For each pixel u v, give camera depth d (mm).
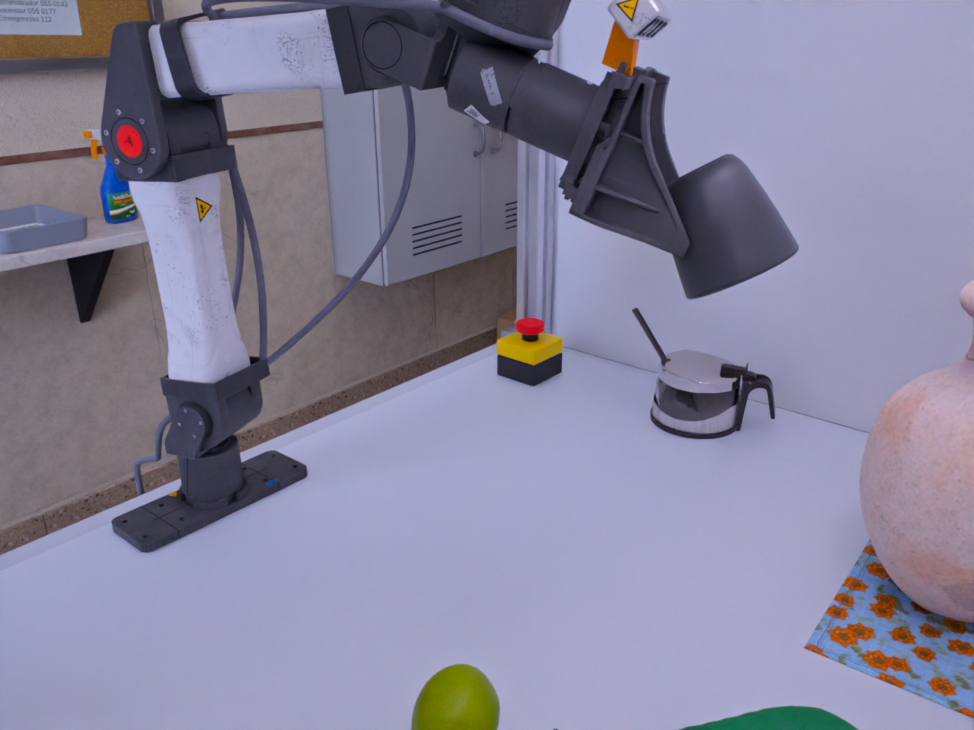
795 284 1042
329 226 2771
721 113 1037
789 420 1072
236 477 873
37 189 2045
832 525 851
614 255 1201
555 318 1308
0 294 2040
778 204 1025
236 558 801
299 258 2709
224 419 809
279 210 2603
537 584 763
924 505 645
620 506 885
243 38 655
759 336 1095
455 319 3390
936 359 962
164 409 2468
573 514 871
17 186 2009
